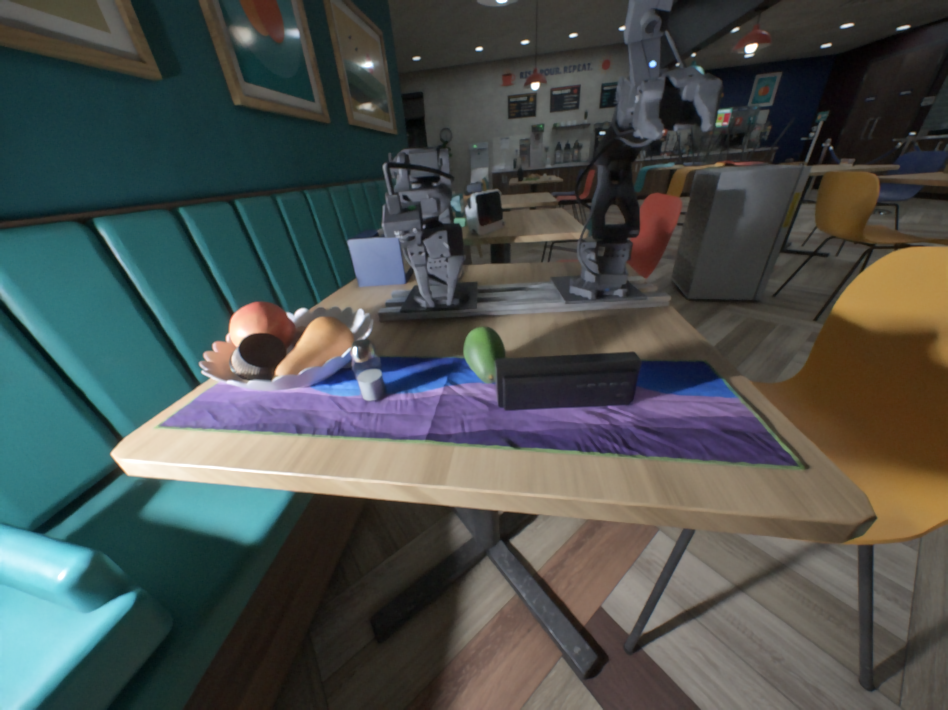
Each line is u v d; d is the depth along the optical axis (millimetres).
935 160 2687
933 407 545
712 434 324
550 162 8011
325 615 846
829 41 5562
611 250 523
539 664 734
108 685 377
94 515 634
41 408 600
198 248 920
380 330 602
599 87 7217
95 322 684
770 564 873
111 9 824
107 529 605
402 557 959
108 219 722
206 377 906
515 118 7689
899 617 759
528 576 858
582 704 675
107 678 376
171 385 817
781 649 726
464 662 746
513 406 374
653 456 307
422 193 349
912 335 587
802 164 3078
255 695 598
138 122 890
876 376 631
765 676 692
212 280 961
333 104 1837
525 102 7520
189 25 1030
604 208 522
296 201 1327
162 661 429
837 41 5606
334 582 914
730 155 6967
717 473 287
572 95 7344
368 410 398
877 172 5752
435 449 336
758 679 688
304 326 524
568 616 806
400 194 348
